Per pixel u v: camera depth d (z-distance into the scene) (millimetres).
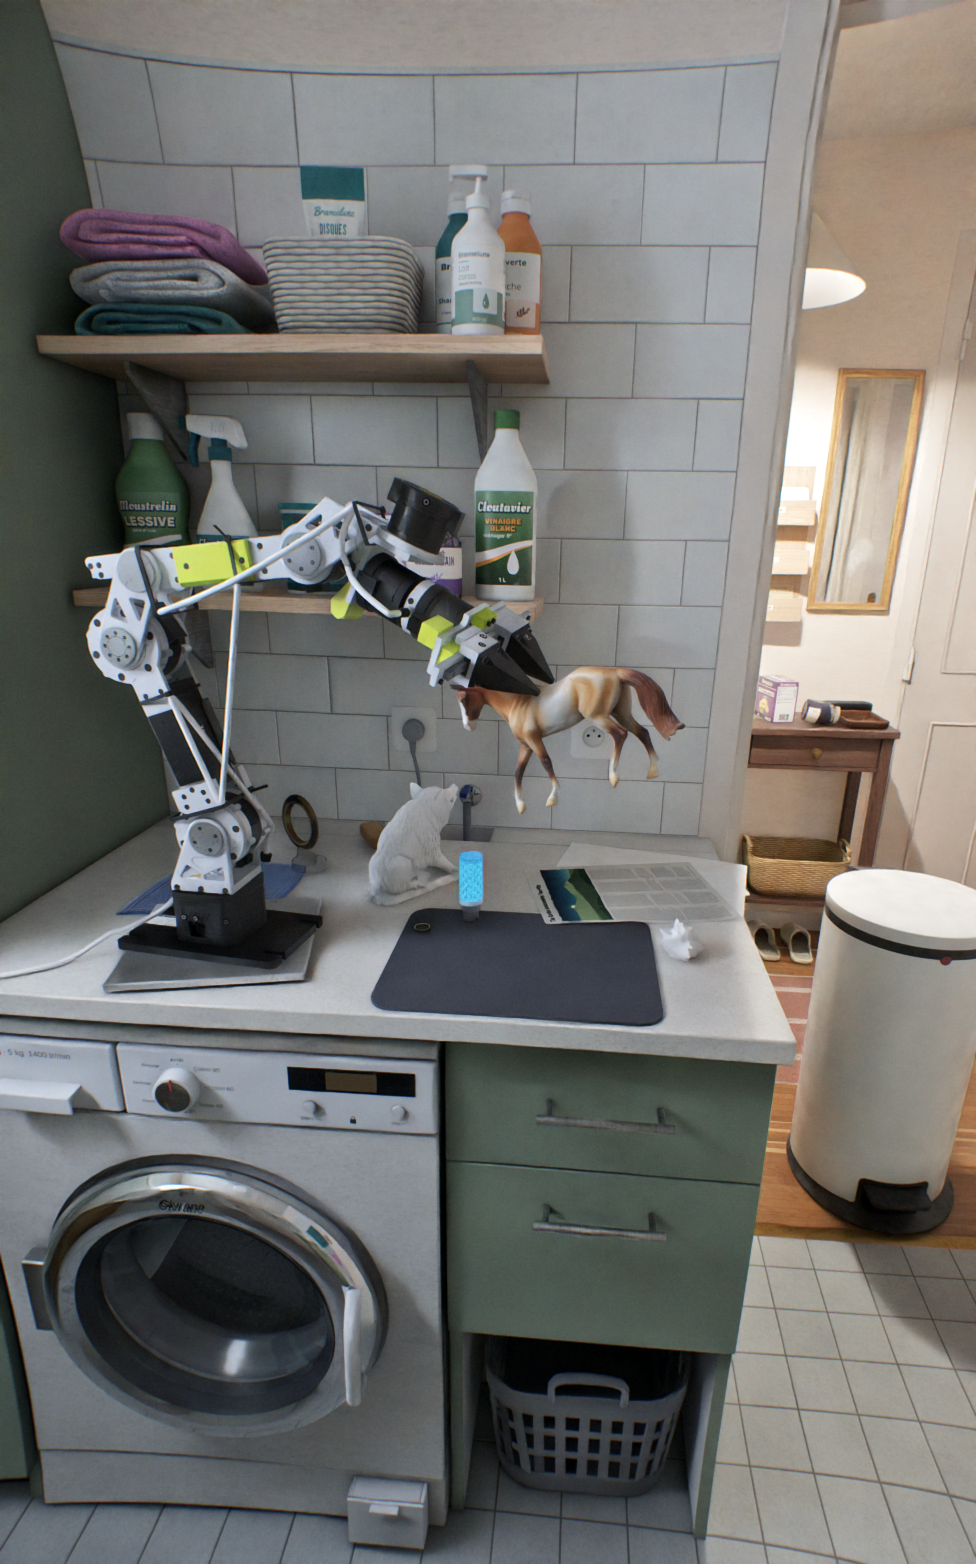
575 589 1334
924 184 2364
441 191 1172
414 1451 1142
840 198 2387
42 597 1139
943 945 1573
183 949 969
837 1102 1772
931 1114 1703
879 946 1625
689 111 1120
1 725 1070
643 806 1446
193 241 1077
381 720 1432
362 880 1233
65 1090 960
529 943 1039
